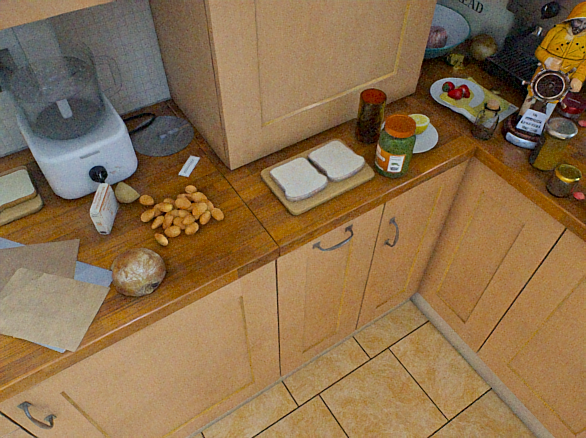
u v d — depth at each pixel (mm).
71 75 977
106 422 1139
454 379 1757
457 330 1694
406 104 1325
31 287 929
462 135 1242
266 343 1341
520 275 1310
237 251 995
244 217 1055
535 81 1121
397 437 1625
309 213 1065
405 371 1774
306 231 1032
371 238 1268
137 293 907
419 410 1683
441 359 1806
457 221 1440
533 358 1421
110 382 1030
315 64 1077
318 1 966
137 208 1069
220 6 846
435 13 1532
